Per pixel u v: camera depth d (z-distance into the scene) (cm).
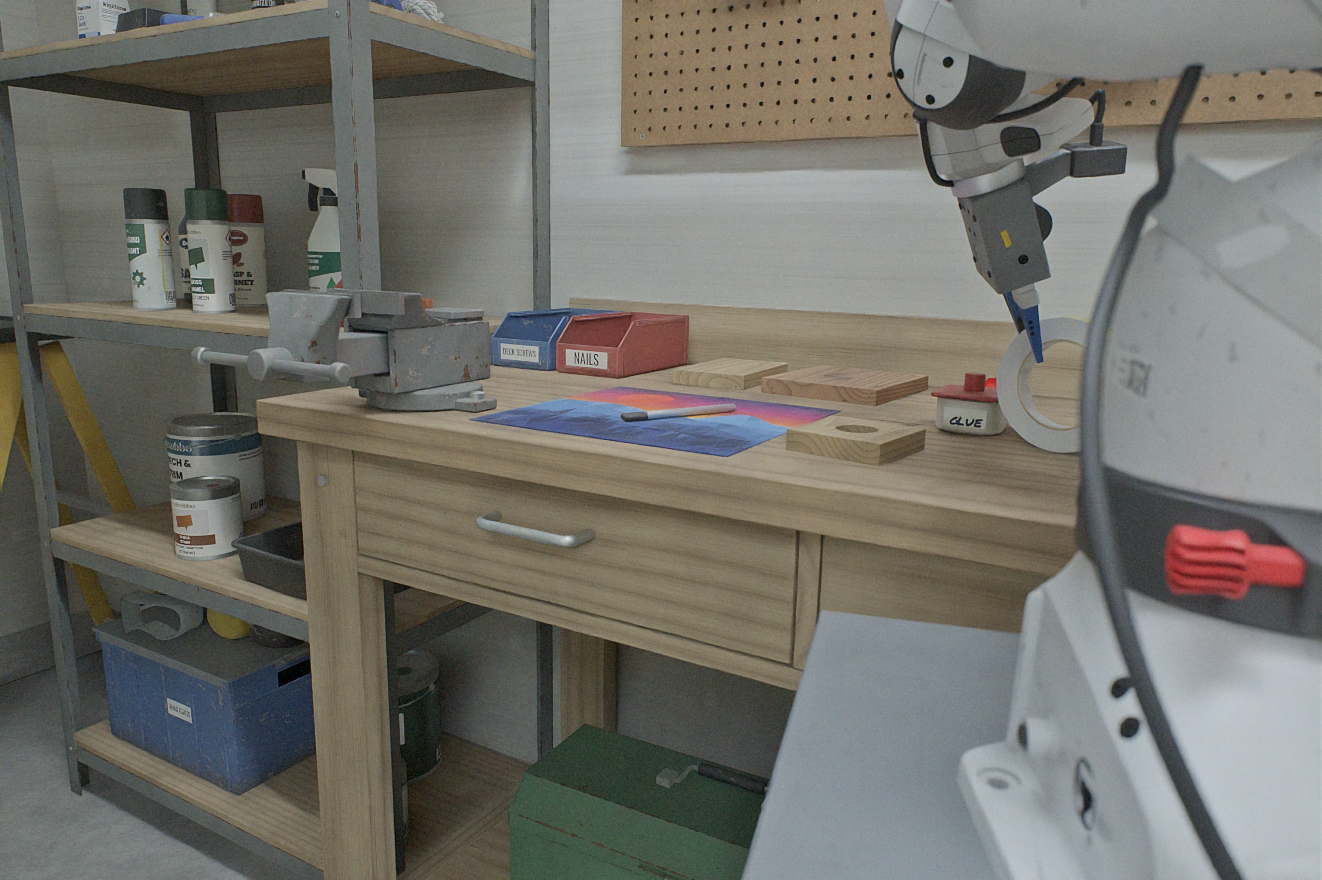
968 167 74.7
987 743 41.5
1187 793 21.2
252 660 162.5
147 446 219.8
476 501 91.8
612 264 146.0
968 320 118.0
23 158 214.8
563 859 111.6
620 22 138.2
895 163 121.4
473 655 176.1
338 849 112.9
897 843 34.3
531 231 152.8
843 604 73.6
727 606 79.1
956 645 51.7
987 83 60.7
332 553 104.2
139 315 146.2
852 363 126.7
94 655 240.8
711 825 106.8
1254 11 28.7
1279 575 27.3
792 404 105.5
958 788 37.9
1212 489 29.6
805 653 76.3
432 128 159.8
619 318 139.3
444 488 93.7
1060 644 34.2
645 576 82.9
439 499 94.3
